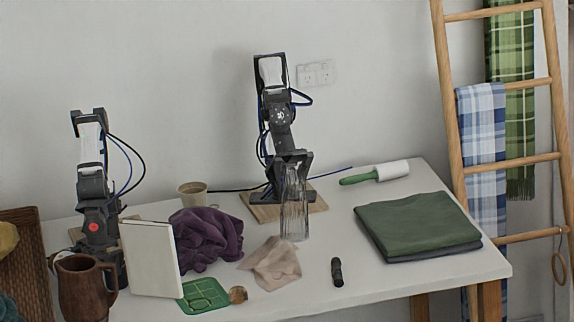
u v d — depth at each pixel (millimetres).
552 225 4747
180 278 3779
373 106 4438
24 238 4200
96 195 3739
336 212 4195
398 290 3754
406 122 4484
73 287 3622
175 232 3966
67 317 3663
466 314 4518
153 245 3744
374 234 3960
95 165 3757
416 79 4435
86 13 4127
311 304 3713
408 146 4518
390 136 4491
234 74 4298
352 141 4468
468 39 4422
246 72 4303
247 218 4210
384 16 4332
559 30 4465
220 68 4280
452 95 4234
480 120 4263
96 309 3649
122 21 4159
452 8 4370
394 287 3753
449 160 4281
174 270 3755
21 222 4267
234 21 4234
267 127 4387
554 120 4317
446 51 4213
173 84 4267
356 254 3942
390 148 4507
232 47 4263
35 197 4309
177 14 4187
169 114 4301
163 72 4246
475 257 3866
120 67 4211
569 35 7793
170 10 4178
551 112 4583
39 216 4335
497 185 4352
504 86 4265
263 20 4252
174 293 3788
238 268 3921
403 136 4501
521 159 4305
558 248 4387
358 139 4470
